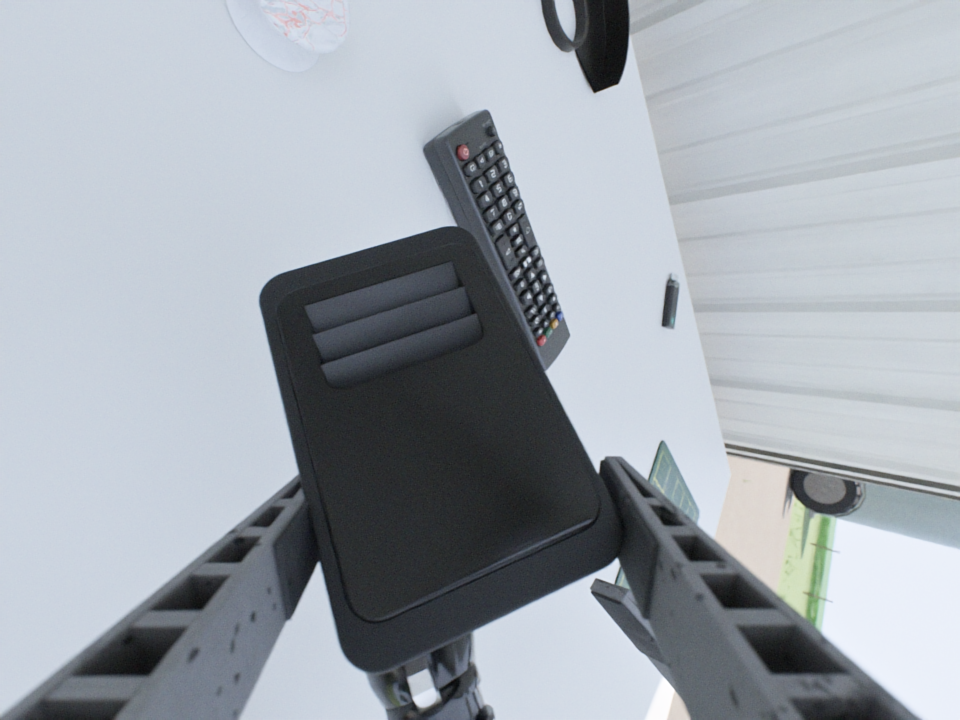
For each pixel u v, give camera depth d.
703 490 0.774
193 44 0.152
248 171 0.169
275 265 0.180
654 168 0.463
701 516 0.783
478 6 0.250
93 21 0.132
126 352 0.146
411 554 0.072
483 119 0.234
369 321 0.092
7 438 0.128
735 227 0.625
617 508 0.081
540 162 0.310
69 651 0.143
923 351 0.639
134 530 0.153
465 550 0.073
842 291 0.625
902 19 0.388
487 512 0.076
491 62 0.263
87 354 0.139
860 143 0.477
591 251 0.379
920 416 0.738
